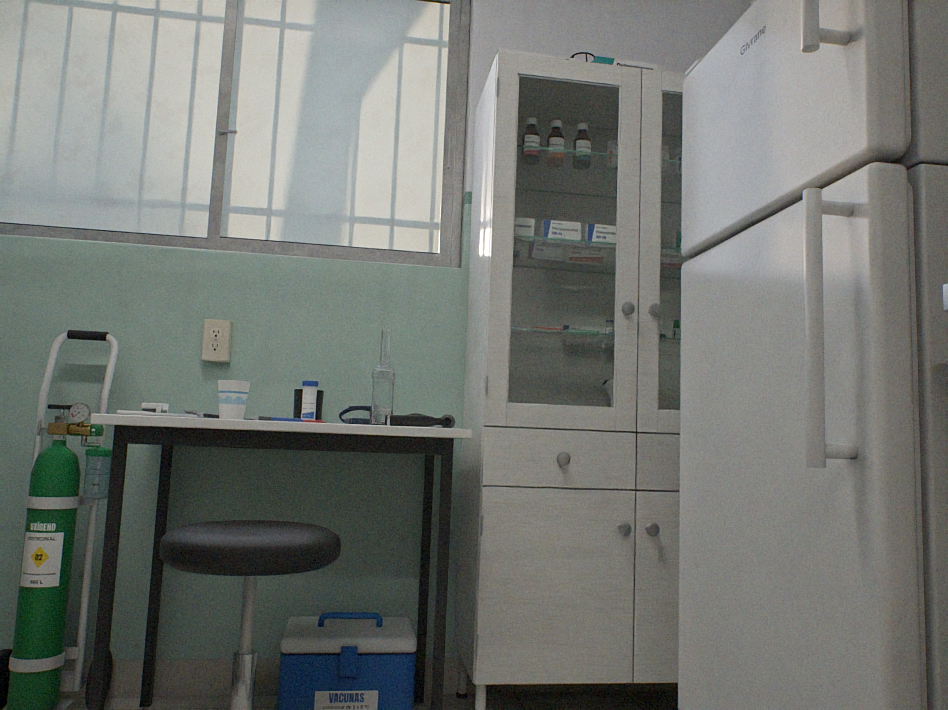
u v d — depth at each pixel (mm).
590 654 1857
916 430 884
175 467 2115
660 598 1900
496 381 1893
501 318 1912
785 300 1069
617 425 1930
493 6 2412
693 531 1317
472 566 1926
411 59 2426
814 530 973
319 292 2229
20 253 2110
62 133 2261
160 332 2147
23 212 2220
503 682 1818
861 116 925
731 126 1260
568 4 2453
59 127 2262
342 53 2393
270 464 2155
